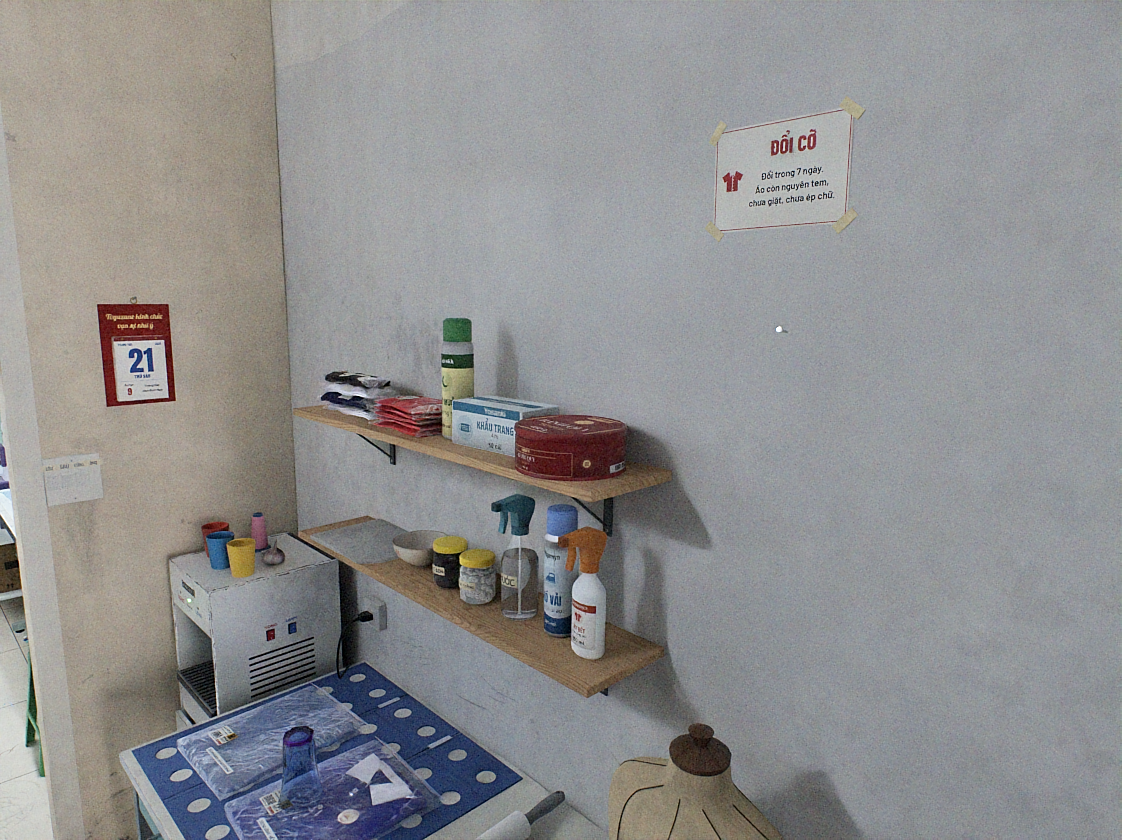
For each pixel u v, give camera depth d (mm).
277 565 1989
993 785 904
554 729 1514
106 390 1905
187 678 2029
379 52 1699
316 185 1992
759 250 1052
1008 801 894
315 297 2072
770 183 1027
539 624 1347
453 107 1523
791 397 1042
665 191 1159
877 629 989
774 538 1088
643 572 1285
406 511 1844
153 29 1872
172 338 2002
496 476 1559
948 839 952
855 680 1020
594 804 1450
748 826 947
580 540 1179
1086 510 802
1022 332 827
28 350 1776
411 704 1854
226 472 2154
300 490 2294
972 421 875
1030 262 814
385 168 1736
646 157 1179
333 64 1855
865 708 1014
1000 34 810
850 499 996
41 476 1830
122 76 1838
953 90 849
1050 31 777
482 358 1548
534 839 1405
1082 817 838
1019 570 856
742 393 1099
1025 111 801
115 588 1987
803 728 1089
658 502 1242
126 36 1833
